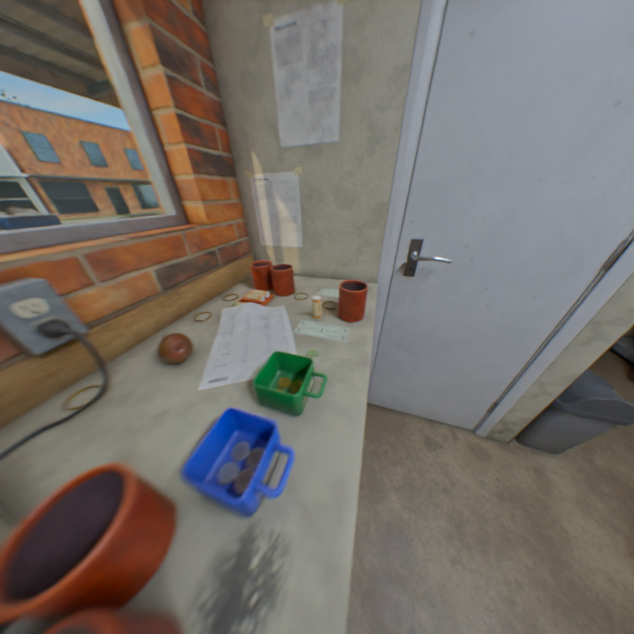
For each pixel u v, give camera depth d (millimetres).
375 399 1247
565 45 431
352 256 804
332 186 696
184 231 608
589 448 1038
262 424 278
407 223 697
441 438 1100
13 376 332
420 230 695
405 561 738
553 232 591
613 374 1440
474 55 474
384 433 1131
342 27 504
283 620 173
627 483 913
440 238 689
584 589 676
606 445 1048
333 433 307
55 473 272
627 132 463
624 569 709
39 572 161
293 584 189
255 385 317
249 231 892
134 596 183
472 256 687
